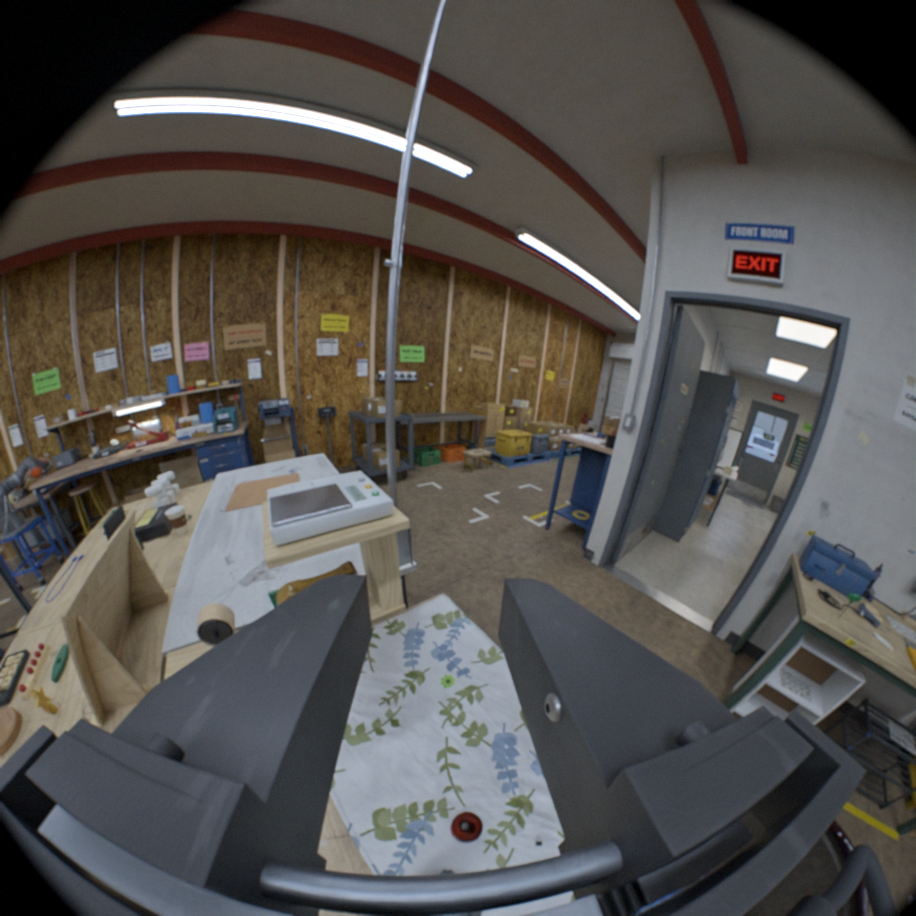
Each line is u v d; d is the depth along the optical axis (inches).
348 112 24.22
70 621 6.76
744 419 182.30
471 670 21.03
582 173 47.28
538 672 2.33
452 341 157.91
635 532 92.60
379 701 17.55
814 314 27.91
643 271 103.23
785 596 46.12
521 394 215.44
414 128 9.25
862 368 24.16
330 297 103.77
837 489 34.15
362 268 105.28
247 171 30.58
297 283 90.18
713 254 38.24
